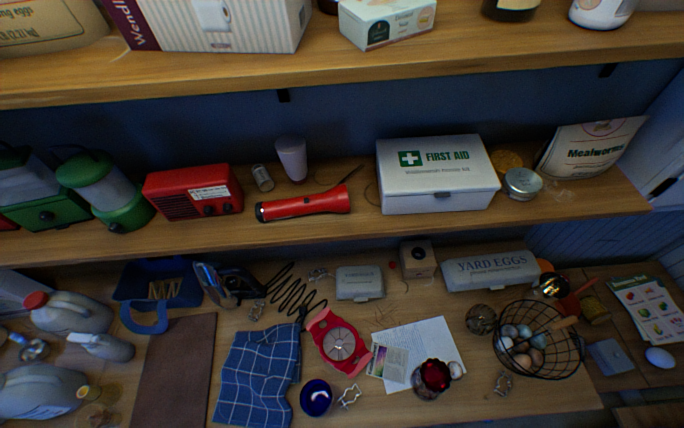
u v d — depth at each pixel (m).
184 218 0.631
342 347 0.895
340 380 0.863
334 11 0.397
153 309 0.992
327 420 0.809
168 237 0.616
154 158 0.700
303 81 0.336
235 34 0.336
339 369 0.844
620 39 0.339
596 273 1.294
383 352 0.899
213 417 0.818
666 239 1.239
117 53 0.364
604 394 1.580
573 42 0.339
